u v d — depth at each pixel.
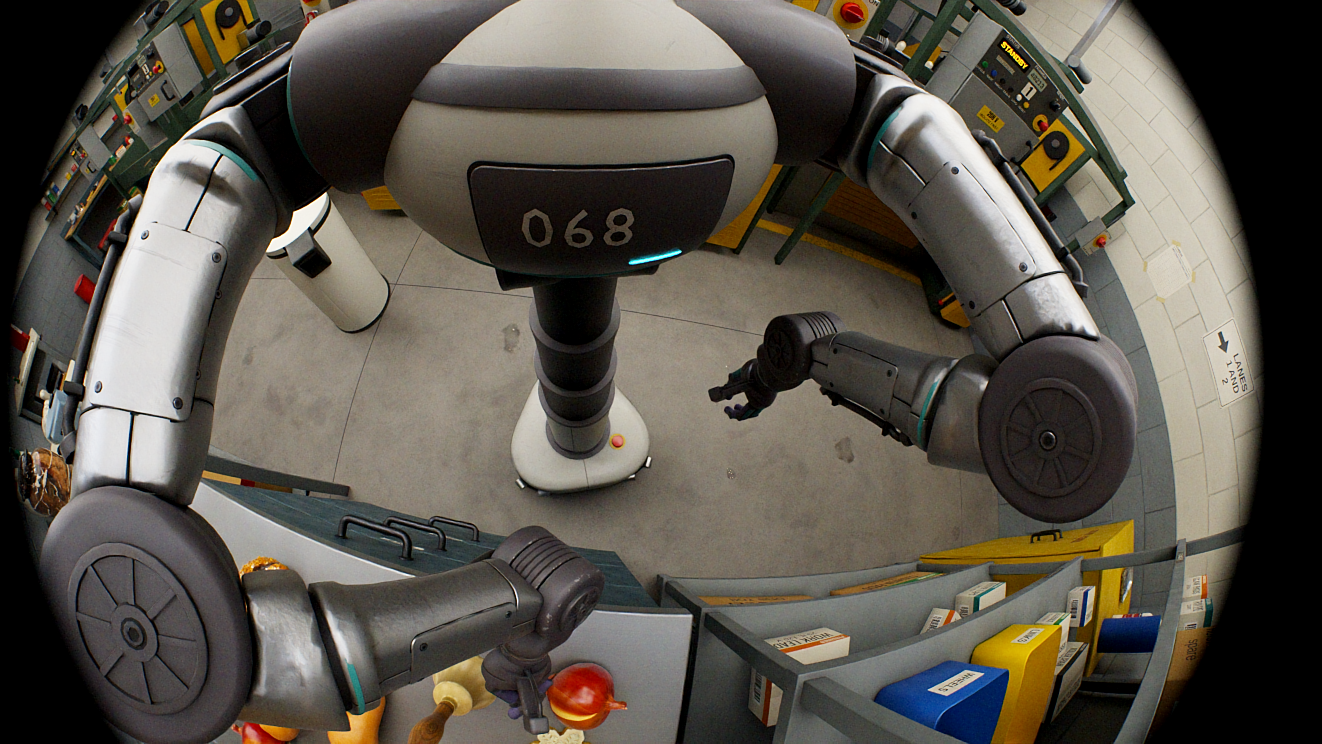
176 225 0.051
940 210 0.127
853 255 1.862
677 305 1.525
